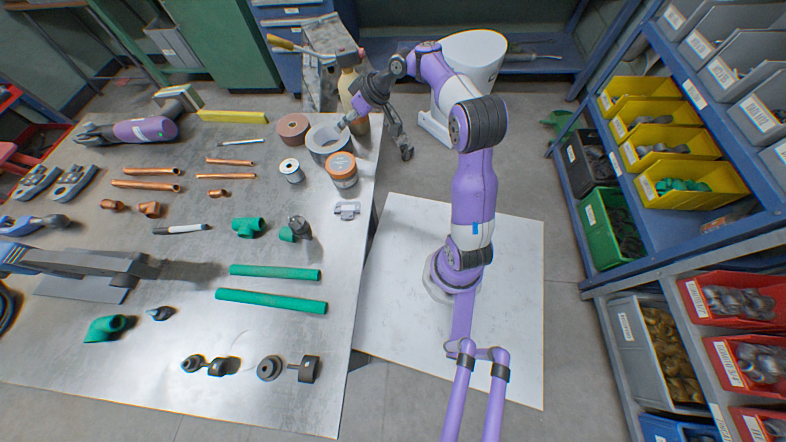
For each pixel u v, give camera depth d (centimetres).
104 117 85.8
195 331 49.8
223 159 69.7
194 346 48.5
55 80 220.4
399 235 71.6
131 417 117.5
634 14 144.6
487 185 34.2
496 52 140.4
